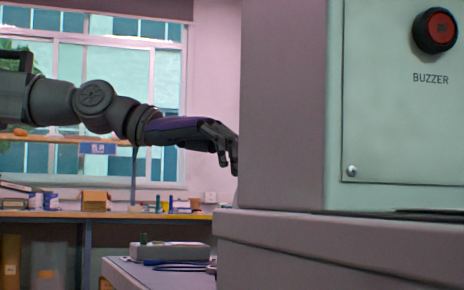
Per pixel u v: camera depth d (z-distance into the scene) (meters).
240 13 5.437
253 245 0.534
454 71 0.485
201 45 5.322
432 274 0.290
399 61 0.472
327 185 0.454
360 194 0.460
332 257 0.383
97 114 0.969
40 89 0.991
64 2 4.998
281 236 0.459
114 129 0.967
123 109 0.959
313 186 0.469
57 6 4.981
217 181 5.300
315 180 0.467
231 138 0.916
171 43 5.315
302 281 0.437
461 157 0.483
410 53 0.475
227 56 5.383
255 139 0.592
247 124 0.615
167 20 5.222
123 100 0.965
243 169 0.621
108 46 5.172
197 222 4.487
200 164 5.265
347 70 0.459
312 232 0.411
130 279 1.044
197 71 5.300
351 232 0.362
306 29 0.493
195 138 0.968
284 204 0.520
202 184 5.261
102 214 4.256
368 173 0.460
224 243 0.607
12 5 4.876
